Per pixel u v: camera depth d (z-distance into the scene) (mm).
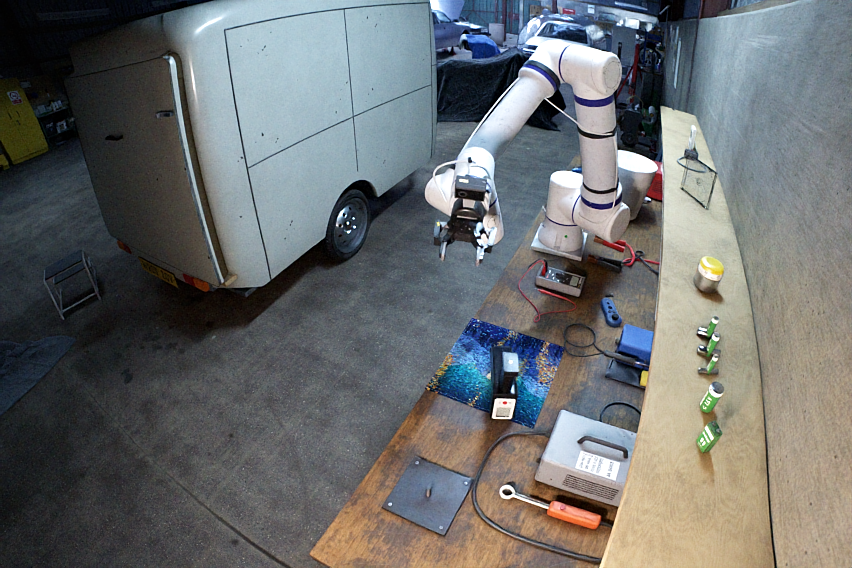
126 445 1970
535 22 15671
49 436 1934
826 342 431
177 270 2522
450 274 3199
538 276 1587
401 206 4050
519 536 868
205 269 2312
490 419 1145
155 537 1574
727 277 864
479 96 6111
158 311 2895
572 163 2577
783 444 465
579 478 900
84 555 1443
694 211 1121
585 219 1561
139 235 2568
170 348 2597
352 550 855
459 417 1153
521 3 18053
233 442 2066
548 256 1755
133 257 3505
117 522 1596
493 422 1137
